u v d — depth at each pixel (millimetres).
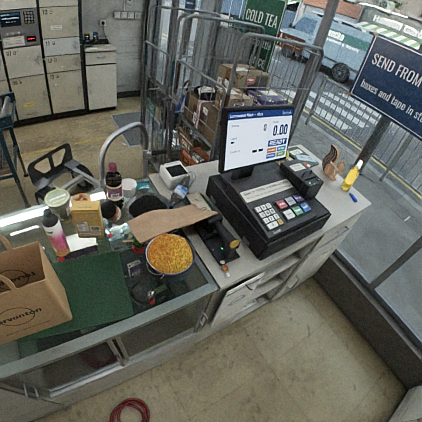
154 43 3499
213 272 889
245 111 823
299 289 1936
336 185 1451
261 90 1630
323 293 1941
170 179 1104
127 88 3833
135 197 1074
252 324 1670
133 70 3673
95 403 1143
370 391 1394
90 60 2812
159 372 1345
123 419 1118
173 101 1680
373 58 1234
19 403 721
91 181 2034
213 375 1386
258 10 1802
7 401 654
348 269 1777
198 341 1436
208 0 2024
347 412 1288
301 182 1046
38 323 593
